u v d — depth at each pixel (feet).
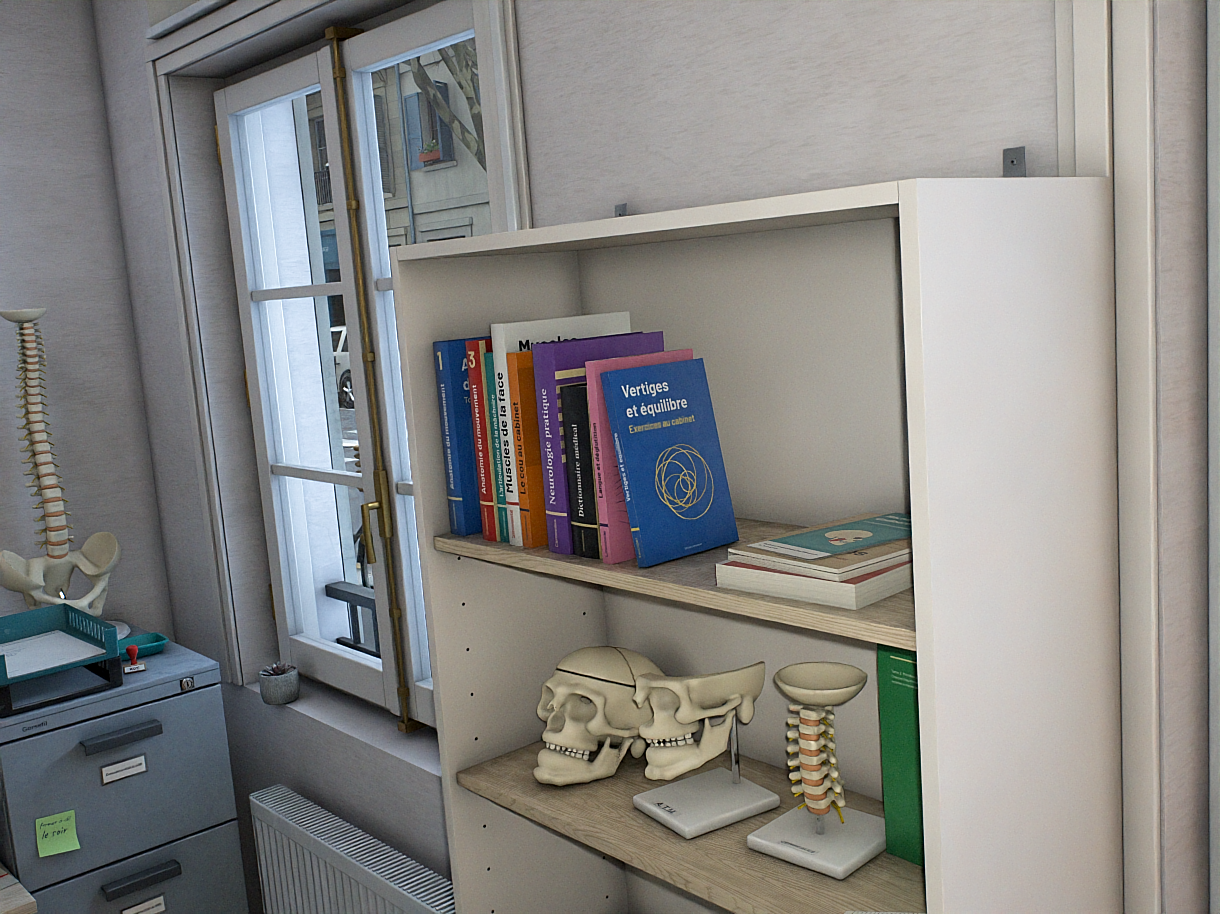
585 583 5.901
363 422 8.191
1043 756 3.790
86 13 10.017
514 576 5.614
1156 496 3.930
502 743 5.628
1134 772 4.105
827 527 4.313
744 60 4.951
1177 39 3.803
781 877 4.304
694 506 4.602
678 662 5.643
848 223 4.549
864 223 4.495
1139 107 3.756
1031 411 3.618
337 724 8.765
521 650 5.668
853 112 4.594
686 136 5.256
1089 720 3.973
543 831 5.823
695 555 4.571
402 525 8.164
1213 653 4.213
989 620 3.536
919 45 4.340
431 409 5.262
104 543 10.027
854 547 3.968
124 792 8.527
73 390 10.132
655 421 4.530
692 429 4.646
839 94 4.629
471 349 4.998
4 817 8.096
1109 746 4.076
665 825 4.759
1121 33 3.763
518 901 5.748
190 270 9.333
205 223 9.375
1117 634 4.065
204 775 8.905
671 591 4.193
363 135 7.795
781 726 5.208
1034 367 3.614
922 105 4.368
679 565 4.434
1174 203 3.858
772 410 4.973
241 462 9.686
